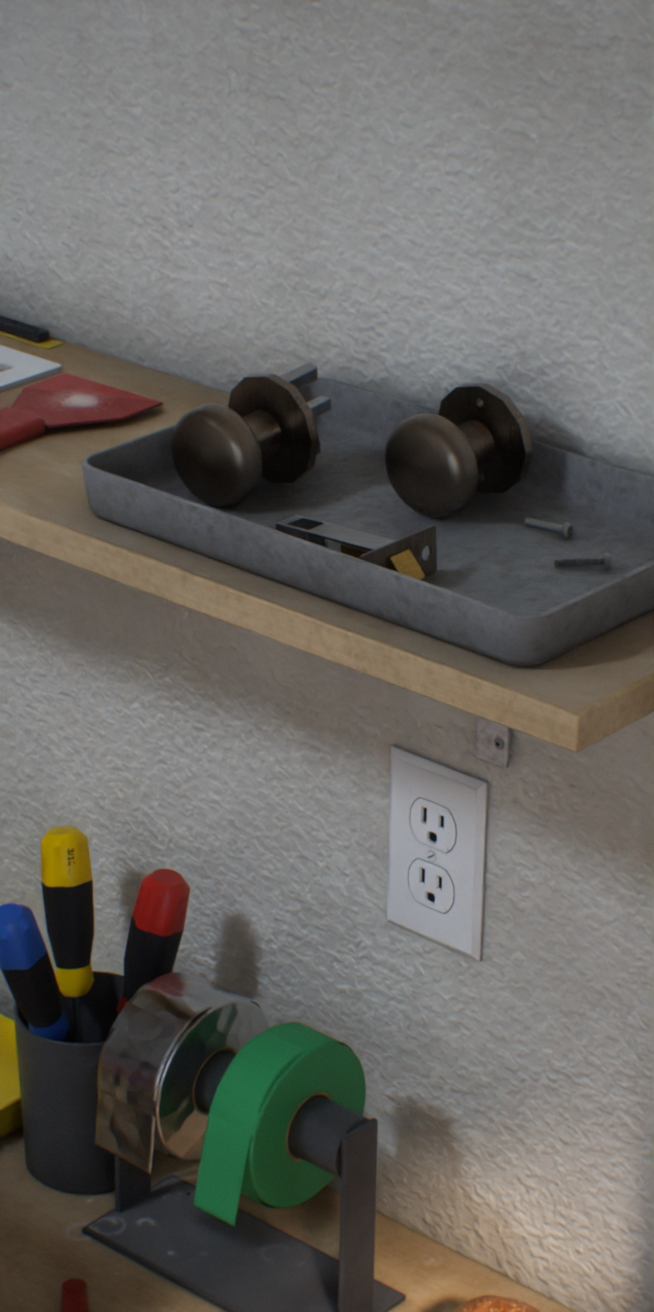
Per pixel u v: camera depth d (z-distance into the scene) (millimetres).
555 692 1466
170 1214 1953
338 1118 1807
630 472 1643
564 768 1754
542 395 1683
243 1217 1952
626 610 1528
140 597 1941
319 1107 1817
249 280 1799
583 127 1611
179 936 1931
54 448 1743
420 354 1731
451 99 1662
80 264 1886
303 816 1905
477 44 1640
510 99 1637
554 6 1600
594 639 1522
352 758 1862
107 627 1970
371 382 1761
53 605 1997
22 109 1878
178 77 1787
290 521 1596
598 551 1615
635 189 1602
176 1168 2006
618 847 1745
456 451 1620
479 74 1645
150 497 1610
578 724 1446
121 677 1975
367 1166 1817
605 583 1507
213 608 1581
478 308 1694
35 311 1925
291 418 1662
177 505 1598
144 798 1996
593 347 1650
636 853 1738
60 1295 1882
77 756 2027
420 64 1669
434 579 1577
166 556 1606
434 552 1577
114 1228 1938
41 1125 1964
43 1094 1952
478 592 1563
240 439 1628
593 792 1745
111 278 1872
